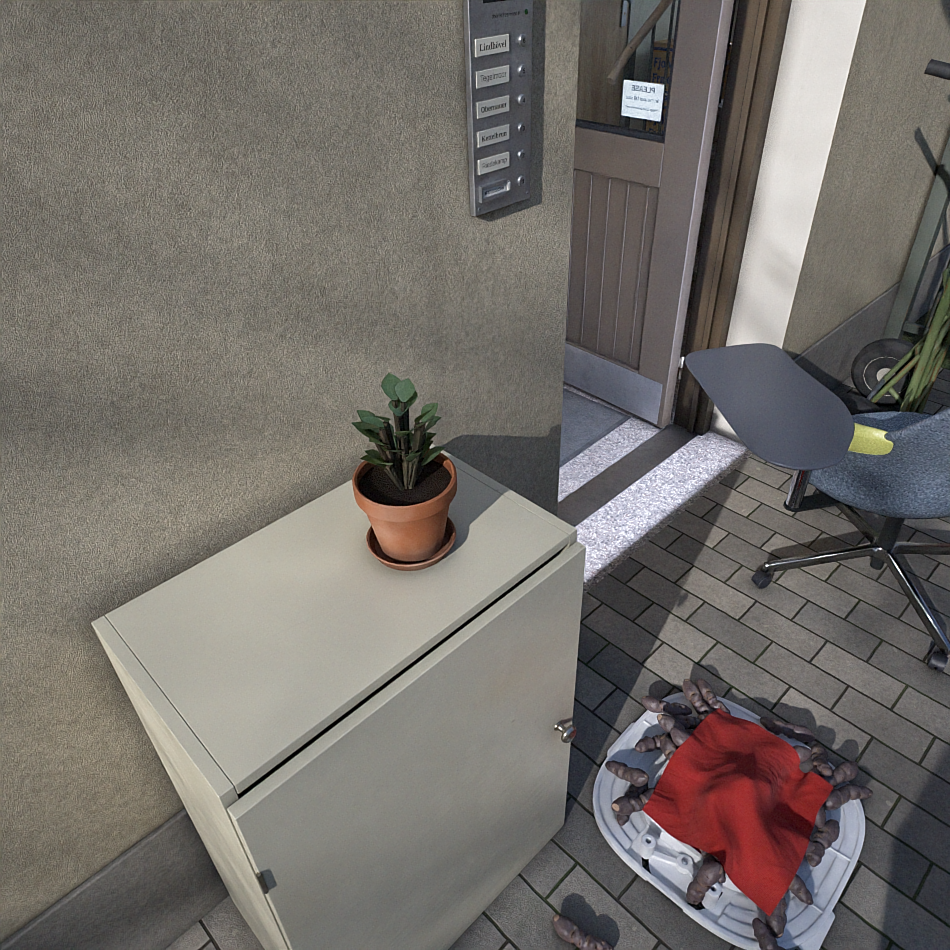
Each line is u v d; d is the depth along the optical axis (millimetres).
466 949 1370
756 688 1807
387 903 1102
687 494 2419
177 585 1008
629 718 1752
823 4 1862
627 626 1979
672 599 2051
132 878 1243
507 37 1059
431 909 1232
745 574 2119
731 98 2077
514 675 1083
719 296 2380
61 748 1046
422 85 1009
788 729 1663
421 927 1234
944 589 2046
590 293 2710
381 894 1075
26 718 986
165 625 950
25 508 868
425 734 968
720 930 1365
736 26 1984
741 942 1348
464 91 1063
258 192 908
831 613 1991
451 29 1005
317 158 945
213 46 802
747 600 2039
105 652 1031
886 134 2233
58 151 742
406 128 1020
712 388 1761
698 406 2635
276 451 1095
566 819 1561
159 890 1305
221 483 1050
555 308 1431
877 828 1523
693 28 2001
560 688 1226
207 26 790
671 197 2273
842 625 1956
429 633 924
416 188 1075
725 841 1408
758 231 2245
